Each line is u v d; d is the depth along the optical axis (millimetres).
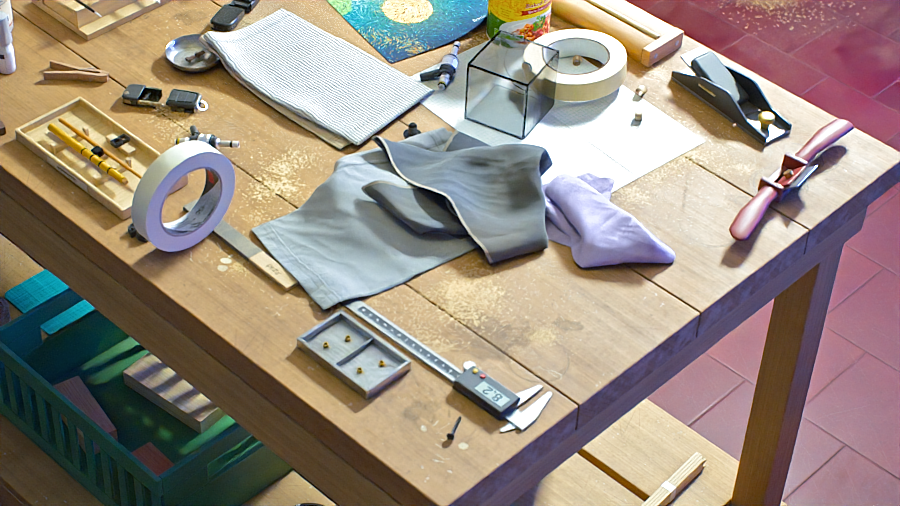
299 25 2190
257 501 2448
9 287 2739
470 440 1716
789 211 1984
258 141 2039
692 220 1967
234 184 1903
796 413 2347
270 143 2037
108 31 2185
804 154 2026
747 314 2012
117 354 2637
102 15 2189
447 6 2251
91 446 2367
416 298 1858
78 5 2207
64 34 2177
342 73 2122
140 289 1885
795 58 3692
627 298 1871
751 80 2104
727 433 2914
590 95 2097
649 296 1874
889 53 3718
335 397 1751
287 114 2067
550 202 1977
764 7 3825
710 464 2529
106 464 2359
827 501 2815
